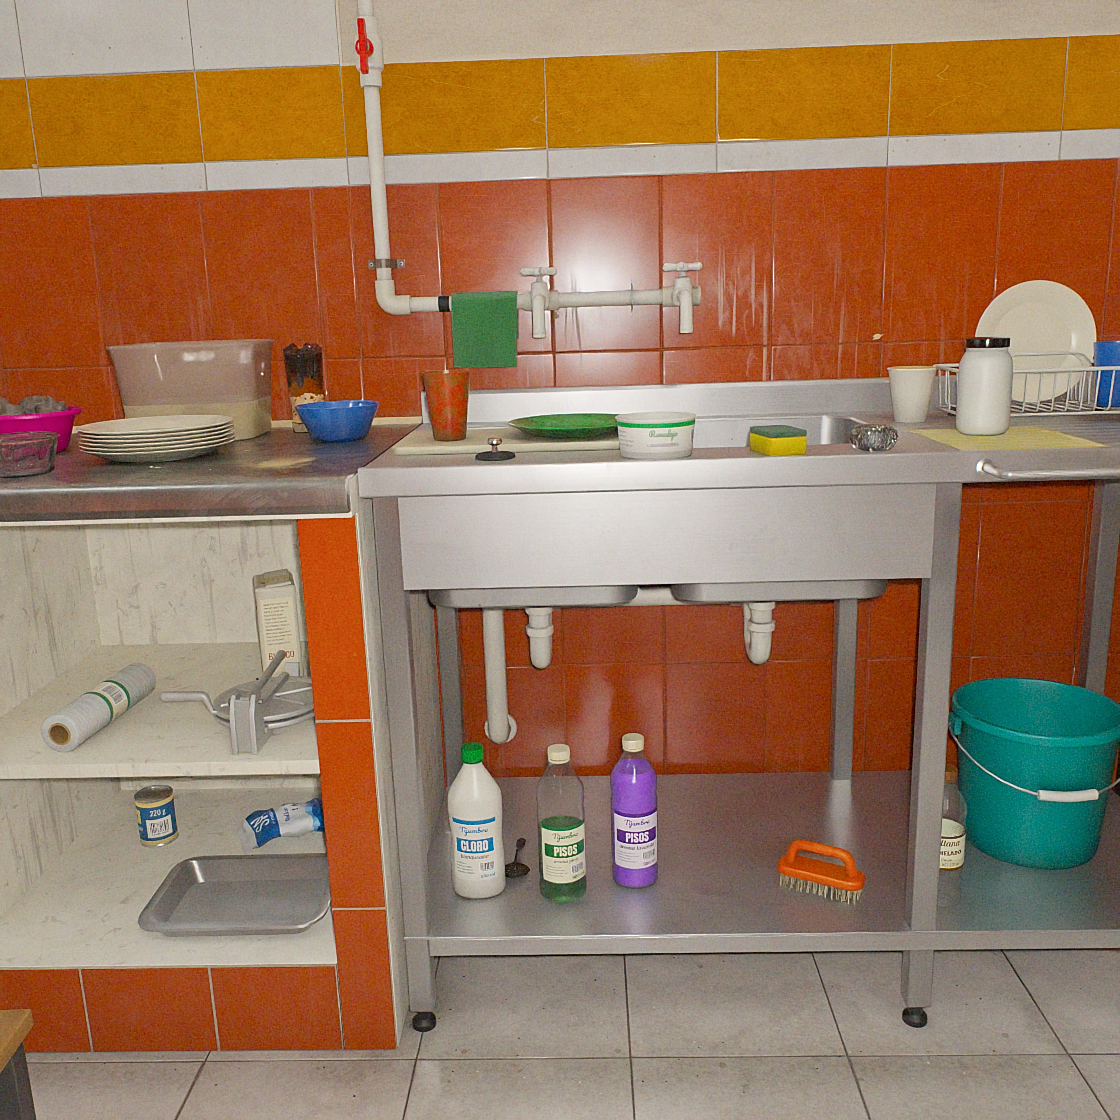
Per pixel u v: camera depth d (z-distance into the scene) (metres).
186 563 2.053
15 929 1.686
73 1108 1.502
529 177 1.880
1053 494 1.988
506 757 2.145
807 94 1.835
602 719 2.120
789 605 2.053
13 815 1.767
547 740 2.134
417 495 1.410
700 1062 1.553
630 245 1.903
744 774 2.106
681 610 2.061
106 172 1.898
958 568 2.027
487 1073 1.544
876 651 2.071
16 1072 1.055
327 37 1.835
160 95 1.865
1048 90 1.823
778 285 1.912
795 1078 1.515
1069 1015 1.627
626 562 1.452
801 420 1.891
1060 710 1.870
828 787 2.039
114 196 1.907
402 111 1.860
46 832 1.872
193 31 1.838
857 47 1.816
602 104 1.848
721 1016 1.651
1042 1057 1.540
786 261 1.902
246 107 1.865
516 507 1.438
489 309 1.886
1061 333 1.818
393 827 1.608
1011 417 1.814
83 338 1.969
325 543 1.413
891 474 1.386
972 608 2.045
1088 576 1.986
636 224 1.894
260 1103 1.500
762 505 1.428
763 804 1.979
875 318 1.921
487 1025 1.647
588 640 2.081
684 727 2.119
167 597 2.071
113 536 2.045
